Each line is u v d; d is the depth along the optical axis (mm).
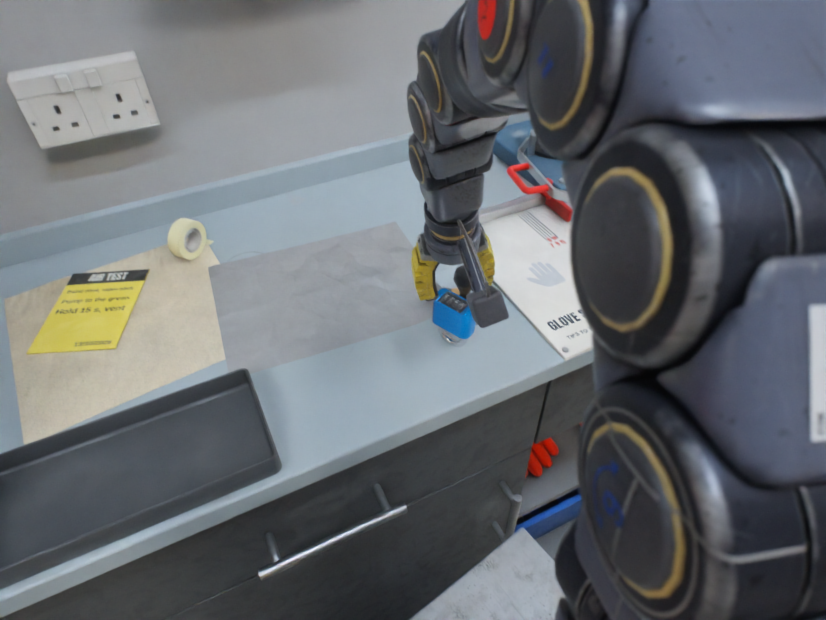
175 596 598
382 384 607
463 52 234
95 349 653
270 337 662
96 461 544
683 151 100
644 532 110
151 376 623
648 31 114
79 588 515
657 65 111
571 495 1348
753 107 104
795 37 114
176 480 527
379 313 687
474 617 606
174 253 755
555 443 1106
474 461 713
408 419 573
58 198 776
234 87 786
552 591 623
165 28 705
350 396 597
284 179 888
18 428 579
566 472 1059
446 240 466
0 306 720
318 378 616
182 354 646
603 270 119
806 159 101
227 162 850
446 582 961
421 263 505
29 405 599
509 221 814
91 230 804
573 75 130
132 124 726
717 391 99
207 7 711
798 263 95
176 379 619
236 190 864
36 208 771
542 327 654
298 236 813
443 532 815
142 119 728
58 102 675
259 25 751
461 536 857
